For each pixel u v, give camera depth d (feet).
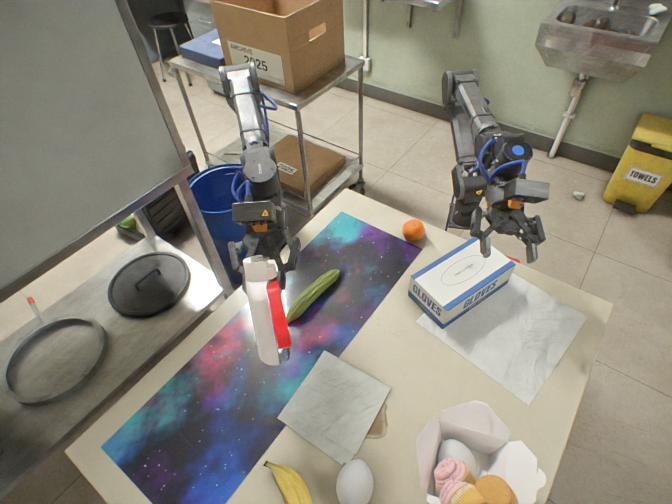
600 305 3.114
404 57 8.922
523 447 2.195
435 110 9.295
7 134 2.610
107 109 3.054
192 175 6.734
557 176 7.850
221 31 5.167
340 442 2.524
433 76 8.800
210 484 2.410
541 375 2.765
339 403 2.685
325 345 2.983
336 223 3.823
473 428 2.351
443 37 8.131
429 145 8.708
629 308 5.843
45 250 3.127
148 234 5.896
